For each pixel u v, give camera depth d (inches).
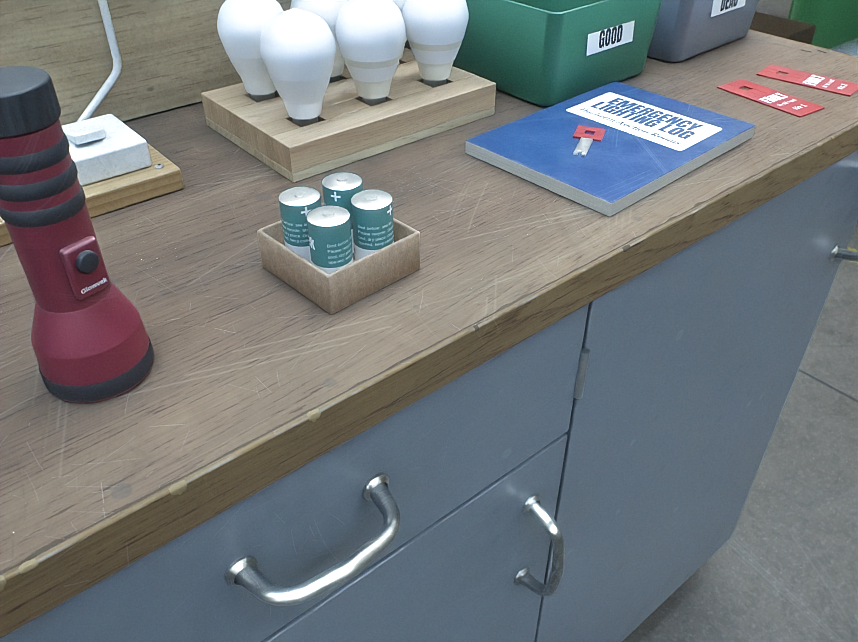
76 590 13.20
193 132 26.27
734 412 37.22
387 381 16.15
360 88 24.96
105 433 14.68
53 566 12.61
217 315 17.75
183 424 14.88
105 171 21.62
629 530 35.27
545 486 26.61
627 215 21.61
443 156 24.74
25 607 12.63
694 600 51.08
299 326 17.42
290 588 16.96
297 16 21.95
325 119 24.21
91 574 13.25
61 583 12.90
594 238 20.58
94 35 24.90
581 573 33.70
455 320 17.61
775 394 40.56
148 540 13.76
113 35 24.91
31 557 12.41
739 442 40.44
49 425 14.85
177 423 14.90
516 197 22.47
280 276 18.87
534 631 33.29
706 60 32.47
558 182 22.40
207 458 14.16
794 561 53.56
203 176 23.55
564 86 27.82
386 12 23.29
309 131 23.43
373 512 20.11
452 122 26.40
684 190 22.84
